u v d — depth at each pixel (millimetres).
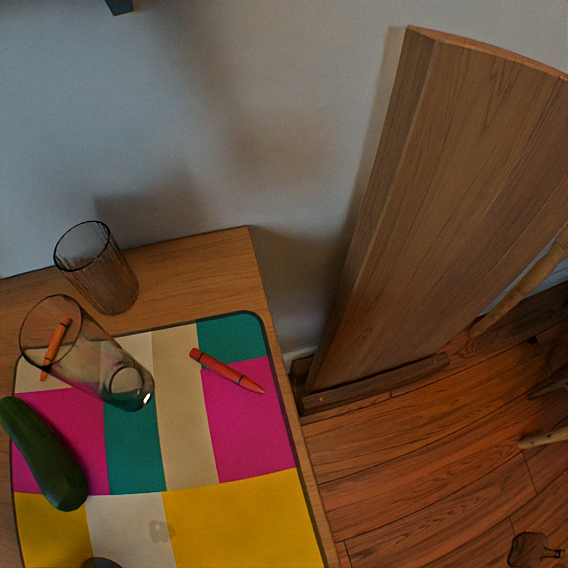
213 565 189
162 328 321
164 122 269
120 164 291
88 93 219
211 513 217
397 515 720
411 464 812
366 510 736
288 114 298
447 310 586
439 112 196
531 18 215
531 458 773
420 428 878
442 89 179
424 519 704
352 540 683
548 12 203
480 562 586
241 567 189
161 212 361
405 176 246
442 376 980
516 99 192
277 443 257
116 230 362
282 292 591
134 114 253
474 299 585
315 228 461
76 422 254
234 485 233
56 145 247
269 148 328
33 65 176
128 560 182
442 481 771
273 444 256
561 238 604
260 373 296
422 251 358
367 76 276
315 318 730
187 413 270
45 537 177
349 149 353
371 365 788
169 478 233
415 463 813
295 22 218
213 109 273
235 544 202
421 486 768
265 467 244
